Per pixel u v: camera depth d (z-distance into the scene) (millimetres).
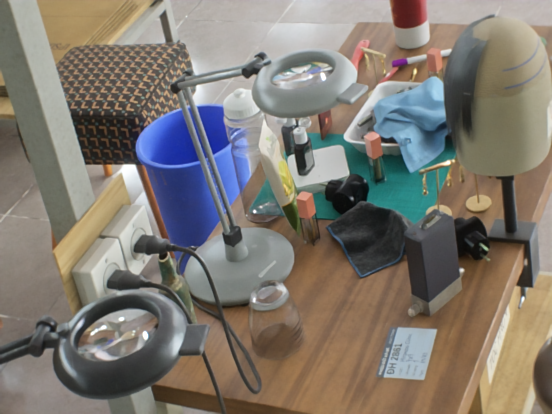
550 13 4122
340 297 1888
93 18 4264
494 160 1762
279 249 1982
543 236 3142
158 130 3170
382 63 2315
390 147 2145
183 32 4595
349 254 1964
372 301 1864
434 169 1951
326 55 1673
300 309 1883
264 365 1794
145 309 1304
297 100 1597
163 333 1245
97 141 3244
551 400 1992
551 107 1774
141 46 3475
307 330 1839
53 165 1534
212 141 3228
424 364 1725
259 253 1973
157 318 1287
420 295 1802
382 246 1964
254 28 4497
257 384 1763
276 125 3884
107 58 3442
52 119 1507
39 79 1476
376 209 2006
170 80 3354
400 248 1933
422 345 1759
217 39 4485
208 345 1858
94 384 1218
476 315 1789
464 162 1802
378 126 2173
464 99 1726
